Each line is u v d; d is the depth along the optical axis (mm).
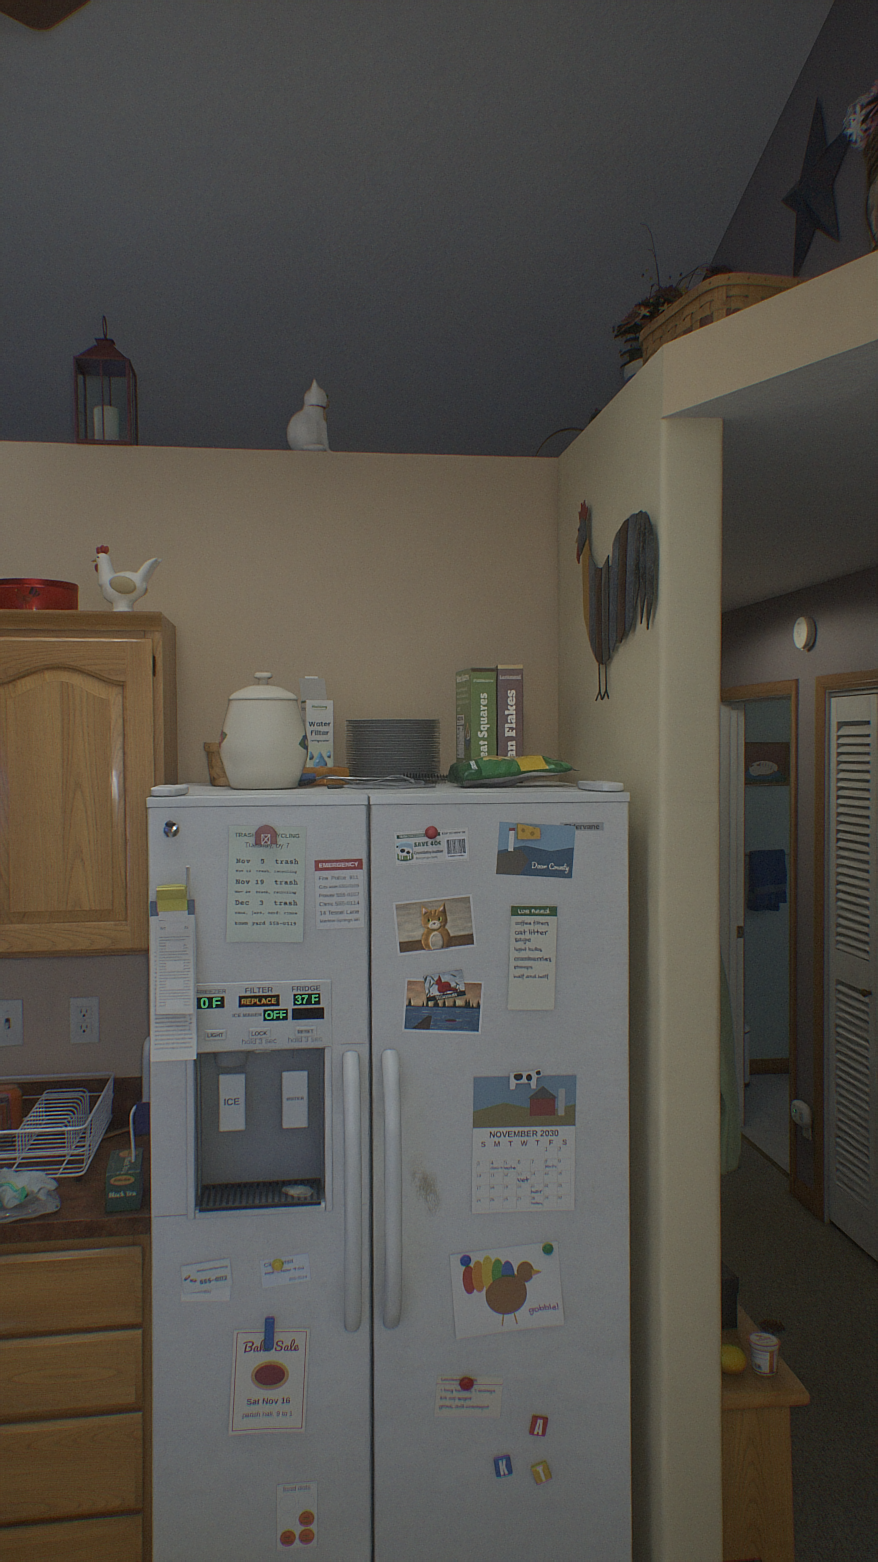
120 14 2815
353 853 2206
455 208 3422
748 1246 4330
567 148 3239
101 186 3295
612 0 2836
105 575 2725
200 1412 2209
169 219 3417
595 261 3655
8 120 3082
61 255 3536
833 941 4459
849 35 2794
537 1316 2280
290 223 3449
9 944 2587
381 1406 2252
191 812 2166
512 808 2242
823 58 2925
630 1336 2462
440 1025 2239
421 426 4445
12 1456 2339
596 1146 2288
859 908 4270
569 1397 2299
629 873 2421
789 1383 2590
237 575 2940
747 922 6497
